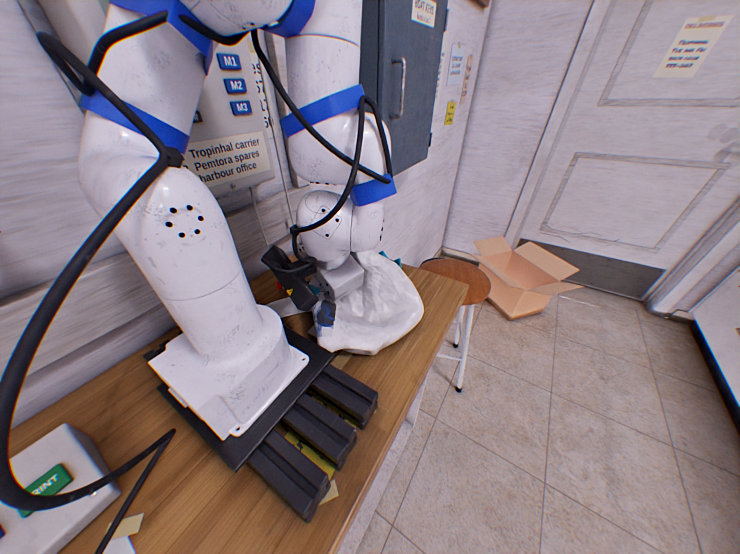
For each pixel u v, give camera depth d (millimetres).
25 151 296
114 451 328
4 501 117
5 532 245
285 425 335
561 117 1444
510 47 1421
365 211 315
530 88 1462
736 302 1285
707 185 1354
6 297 317
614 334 1569
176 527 269
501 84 1522
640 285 1741
